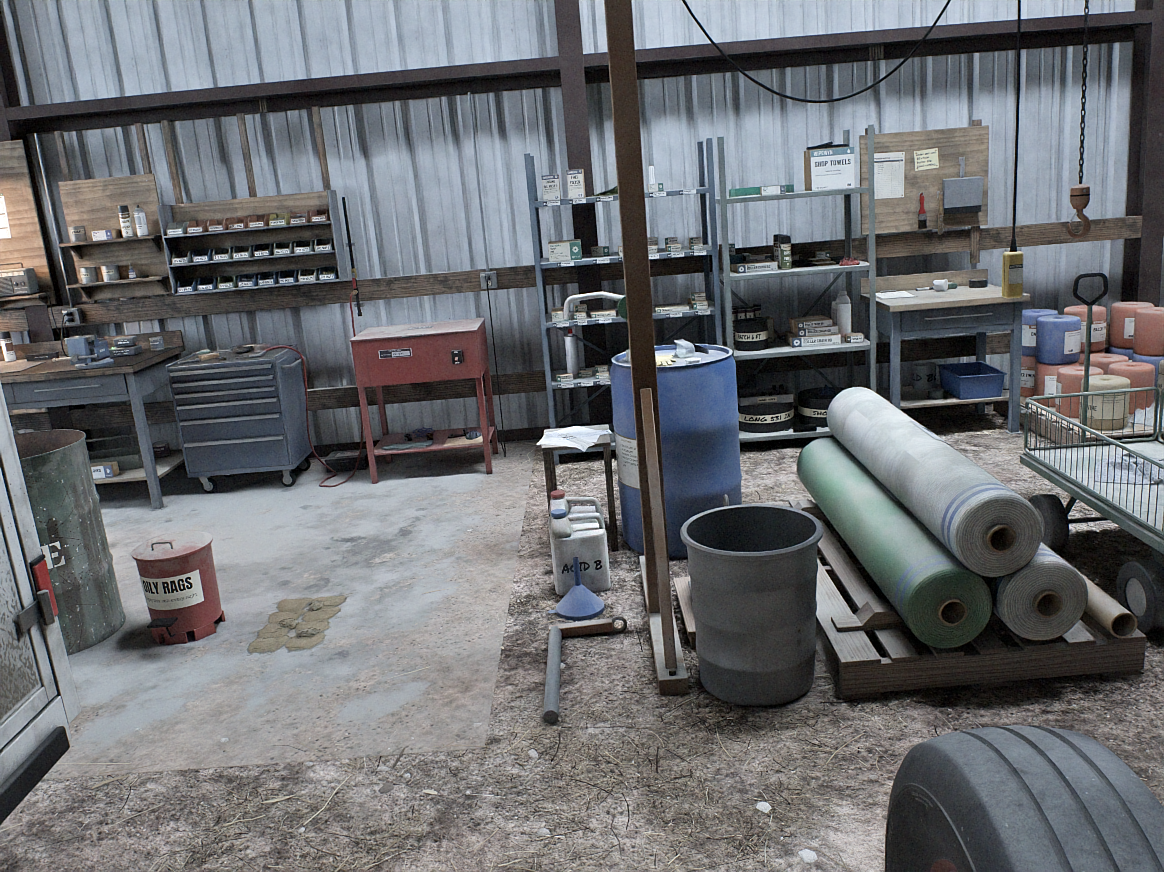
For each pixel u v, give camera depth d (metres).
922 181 6.039
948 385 6.090
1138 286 6.255
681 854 2.460
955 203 6.032
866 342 5.851
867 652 3.123
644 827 2.576
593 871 2.425
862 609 3.334
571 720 3.128
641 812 2.639
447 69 5.875
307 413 6.165
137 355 5.912
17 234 6.079
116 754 3.137
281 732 3.194
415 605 4.114
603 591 4.101
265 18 5.973
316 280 6.024
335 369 6.544
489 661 3.566
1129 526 3.347
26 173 5.984
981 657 3.076
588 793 2.742
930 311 5.676
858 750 2.833
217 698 3.454
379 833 2.641
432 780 2.865
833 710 3.055
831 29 6.054
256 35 6.028
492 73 5.884
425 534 4.975
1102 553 4.043
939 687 3.132
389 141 6.170
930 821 1.520
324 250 5.952
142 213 5.961
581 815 2.648
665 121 6.159
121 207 5.946
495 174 6.232
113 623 4.081
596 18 5.995
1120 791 1.338
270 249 5.969
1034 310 6.134
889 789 2.643
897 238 6.162
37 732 2.417
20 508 2.428
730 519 3.357
